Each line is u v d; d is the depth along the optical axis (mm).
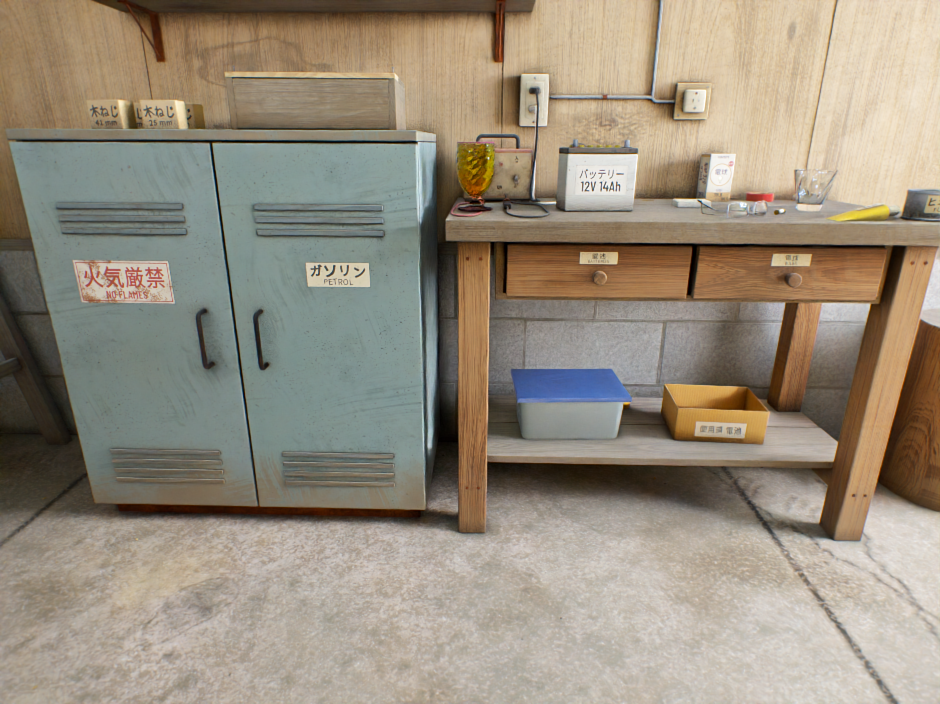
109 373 1310
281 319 1257
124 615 1162
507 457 1425
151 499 1416
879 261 1171
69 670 1041
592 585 1247
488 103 1521
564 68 1490
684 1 1434
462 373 1277
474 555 1336
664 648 1092
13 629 1127
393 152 1139
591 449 1453
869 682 1025
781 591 1233
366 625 1141
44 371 1807
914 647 1097
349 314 1249
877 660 1069
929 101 1491
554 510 1502
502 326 1718
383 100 1209
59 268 1234
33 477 1637
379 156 1142
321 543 1374
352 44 1486
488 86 1508
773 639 1113
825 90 1489
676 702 987
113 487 1408
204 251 1214
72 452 1771
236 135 1137
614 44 1469
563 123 1532
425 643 1101
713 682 1023
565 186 1249
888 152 1533
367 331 1260
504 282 1329
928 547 1370
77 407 1340
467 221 1130
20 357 1722
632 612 1175
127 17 1480
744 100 1503
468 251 1190
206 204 1182
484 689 1008
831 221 1128
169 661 1060
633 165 1242
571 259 1187
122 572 1278
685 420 1478
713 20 1446
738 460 1410
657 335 1713
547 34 1466
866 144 1528
